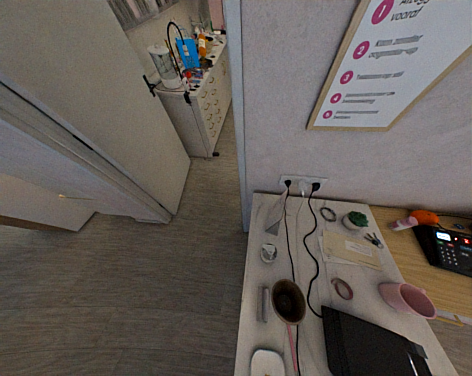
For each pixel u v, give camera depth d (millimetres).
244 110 482
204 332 1204
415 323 575
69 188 1195
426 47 342
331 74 377
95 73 928
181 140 2062
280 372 496
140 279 1398
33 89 697
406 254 729
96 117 901
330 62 371
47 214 1453
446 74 375
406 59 355
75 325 1268
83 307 1319
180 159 1888
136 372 1128
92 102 891
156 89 1570
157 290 1349
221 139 2540
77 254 1533
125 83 1119
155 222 1660
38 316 1314
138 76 1251
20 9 715
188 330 1212
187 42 1739
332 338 492
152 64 1616
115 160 990
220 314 1255
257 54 371
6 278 1462
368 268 655
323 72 386
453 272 700
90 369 1153
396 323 571
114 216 1741
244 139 584
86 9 947
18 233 1664
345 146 556
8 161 965
